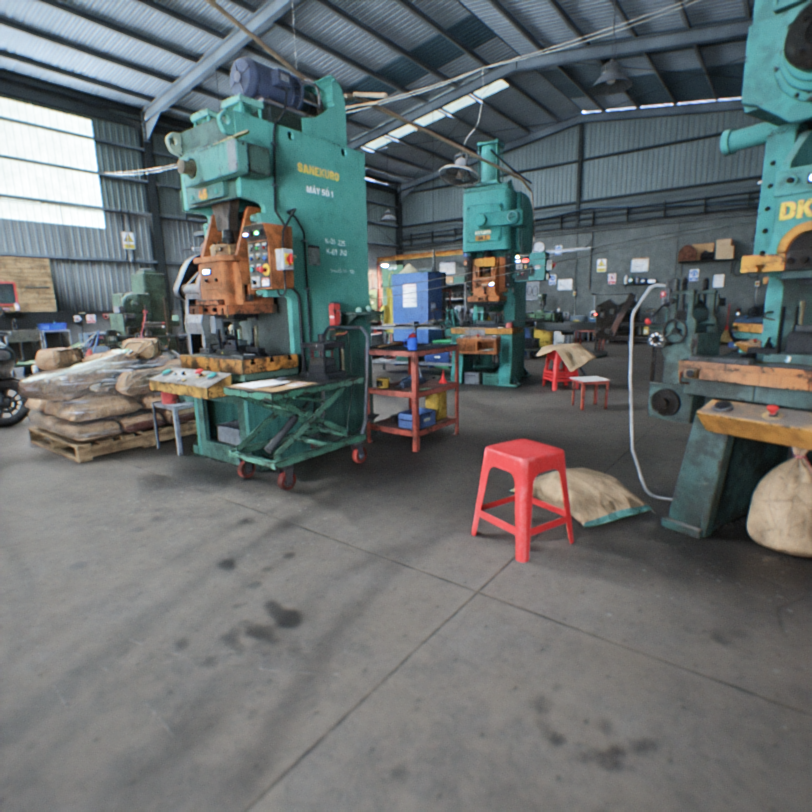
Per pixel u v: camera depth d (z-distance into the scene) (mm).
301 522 2706
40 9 7550
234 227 3592
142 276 6500
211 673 1600
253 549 2416
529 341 10148
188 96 10422
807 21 1832
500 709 1433
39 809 1174
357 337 4335
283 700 1484
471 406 5644
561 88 12190
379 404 5876
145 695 1515
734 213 12023
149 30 8326
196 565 2277
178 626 1841
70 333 10032
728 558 2234
